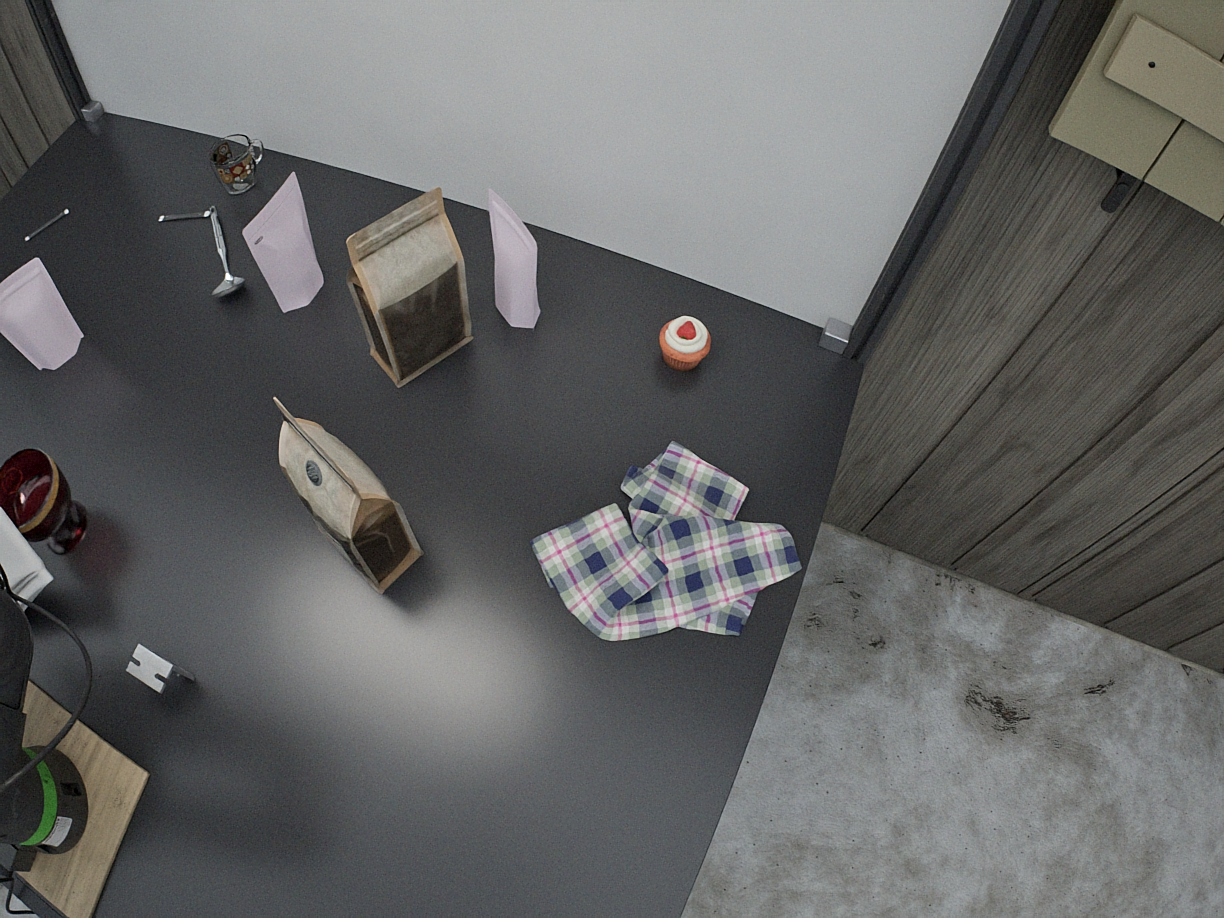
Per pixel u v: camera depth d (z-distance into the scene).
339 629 0.942
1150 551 1.474
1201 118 0.614
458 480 1.053
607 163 1.099
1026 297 1.087
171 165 1.302
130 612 0.912
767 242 1.118
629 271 1.245
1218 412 1.073
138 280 1.167
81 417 1.037
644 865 0.843
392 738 0.886
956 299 1.155
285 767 0.851
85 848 0.741
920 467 1.560
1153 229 0.876
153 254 1.195
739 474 1.094
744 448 1.114
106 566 0.936
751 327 1.214
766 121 0.934
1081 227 0.936
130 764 0.808
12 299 0.933
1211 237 0.832
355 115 1.179
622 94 0.979
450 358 1.141
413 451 1.067
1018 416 1.317
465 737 0.897
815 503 1.084
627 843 0.854
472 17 0.938
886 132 0.875
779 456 1.113
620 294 1.221
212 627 0.920
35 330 0.992
